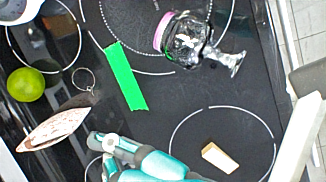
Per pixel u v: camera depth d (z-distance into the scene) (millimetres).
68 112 561
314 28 1331
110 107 584
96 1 508
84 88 575
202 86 543
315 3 1291
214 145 580
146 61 538
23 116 616
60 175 666
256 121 557
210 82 538
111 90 570
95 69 557
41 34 543
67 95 586
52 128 505
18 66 575
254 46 504
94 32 529
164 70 540
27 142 520
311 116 95
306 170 584
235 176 610
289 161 100
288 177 101
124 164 187
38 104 602
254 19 488
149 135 598
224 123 567
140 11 505
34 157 633
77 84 574
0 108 583
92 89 574
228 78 531
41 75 544
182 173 130
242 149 584
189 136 587
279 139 565
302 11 1310
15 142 597
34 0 440
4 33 552
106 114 592
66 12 521
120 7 506
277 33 1360
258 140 572
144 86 558
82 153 636
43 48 553
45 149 643
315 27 1329
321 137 1532
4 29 548
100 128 606
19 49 560
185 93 553
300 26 1336
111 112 588
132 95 568
